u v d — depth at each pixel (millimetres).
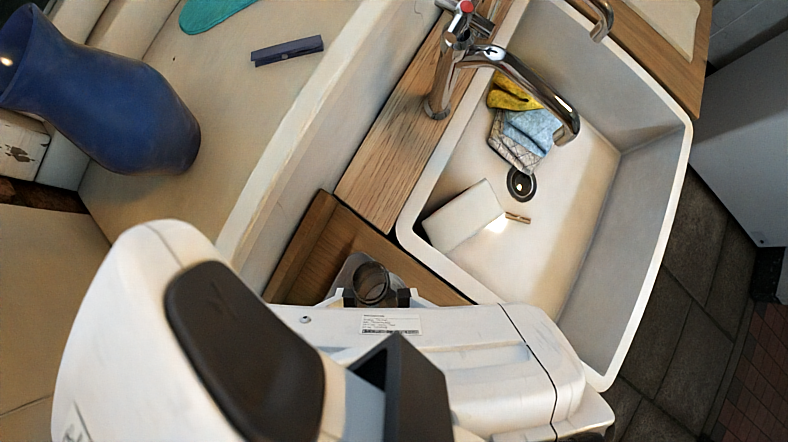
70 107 124
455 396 92
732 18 942
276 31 267
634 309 429
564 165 693
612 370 420
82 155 258
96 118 141
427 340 126
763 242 1107
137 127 168
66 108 123
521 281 669
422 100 480
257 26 270
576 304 610
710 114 1106
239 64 266
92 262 216
